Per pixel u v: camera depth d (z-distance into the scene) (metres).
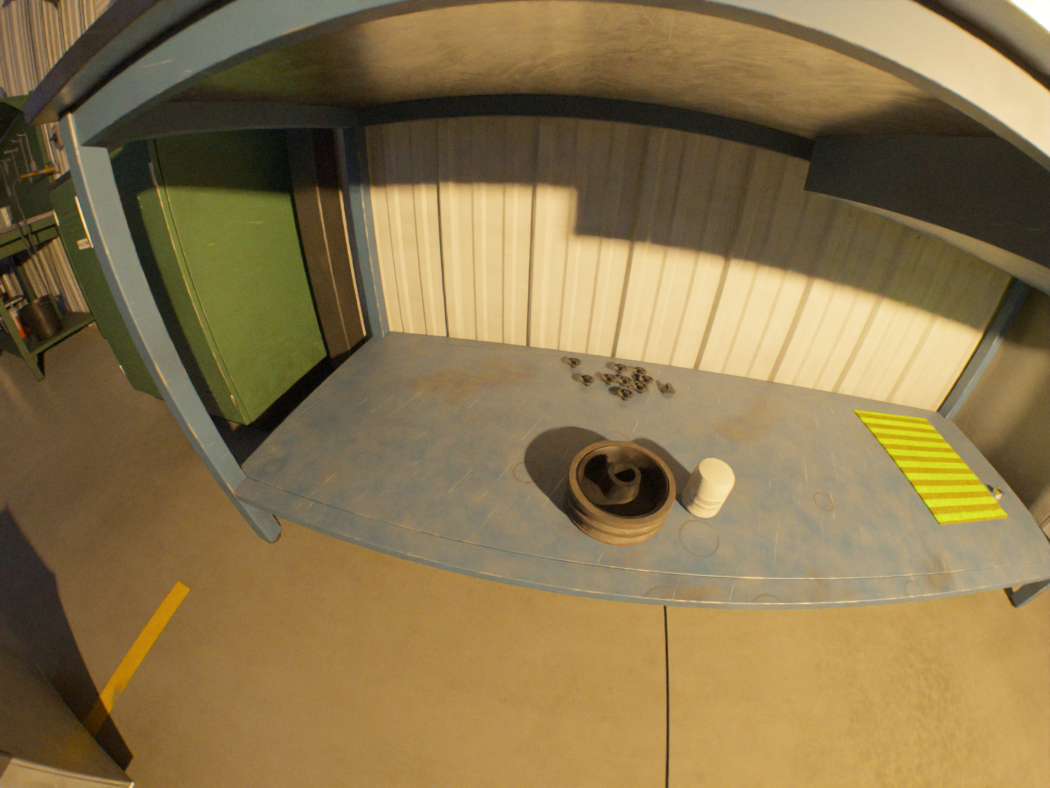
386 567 0.676
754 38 0.221
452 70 0.455
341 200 0.911
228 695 0.403
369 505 0.577
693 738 0.423
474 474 0.654
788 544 0.528
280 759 0.345
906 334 0.810
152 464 0.794
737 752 0.392
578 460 0.610
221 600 0.543
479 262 0.969
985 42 0.074
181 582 0.547
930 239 0.641
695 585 0.480
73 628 0.368
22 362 1.223
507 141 0.769
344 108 0.667
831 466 0.684
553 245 0.914
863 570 0.466
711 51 0.281
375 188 0.887
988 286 0.635
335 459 0.656
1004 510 0.512
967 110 0.109
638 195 0.794
